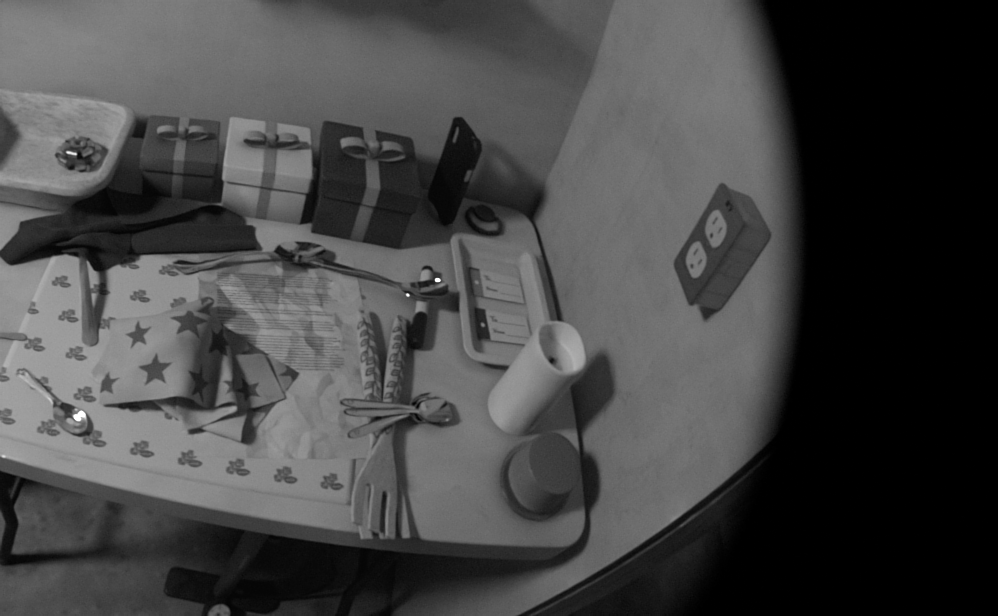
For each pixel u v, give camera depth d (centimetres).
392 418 59.8
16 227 86.1
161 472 59.9
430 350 68.3
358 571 91.3
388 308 73.4
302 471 58.9
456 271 74.3
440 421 59.9
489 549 50.7
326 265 78.3
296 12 80.0
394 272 77.6
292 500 56.7
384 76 82.1
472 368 65.8
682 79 44.4
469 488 54.9
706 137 40.1
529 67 72.1
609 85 62.4
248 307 74.6
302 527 55.2
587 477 53.8
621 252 57.2
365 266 78.6
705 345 37.3
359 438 60.9
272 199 82.8
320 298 75.1
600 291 61.2
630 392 49.6
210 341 68.0
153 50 91.2
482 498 53.8
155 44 90.4
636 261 53.3
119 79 96.5
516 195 86.8
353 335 70.7
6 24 94.9
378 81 82.9
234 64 88.8
